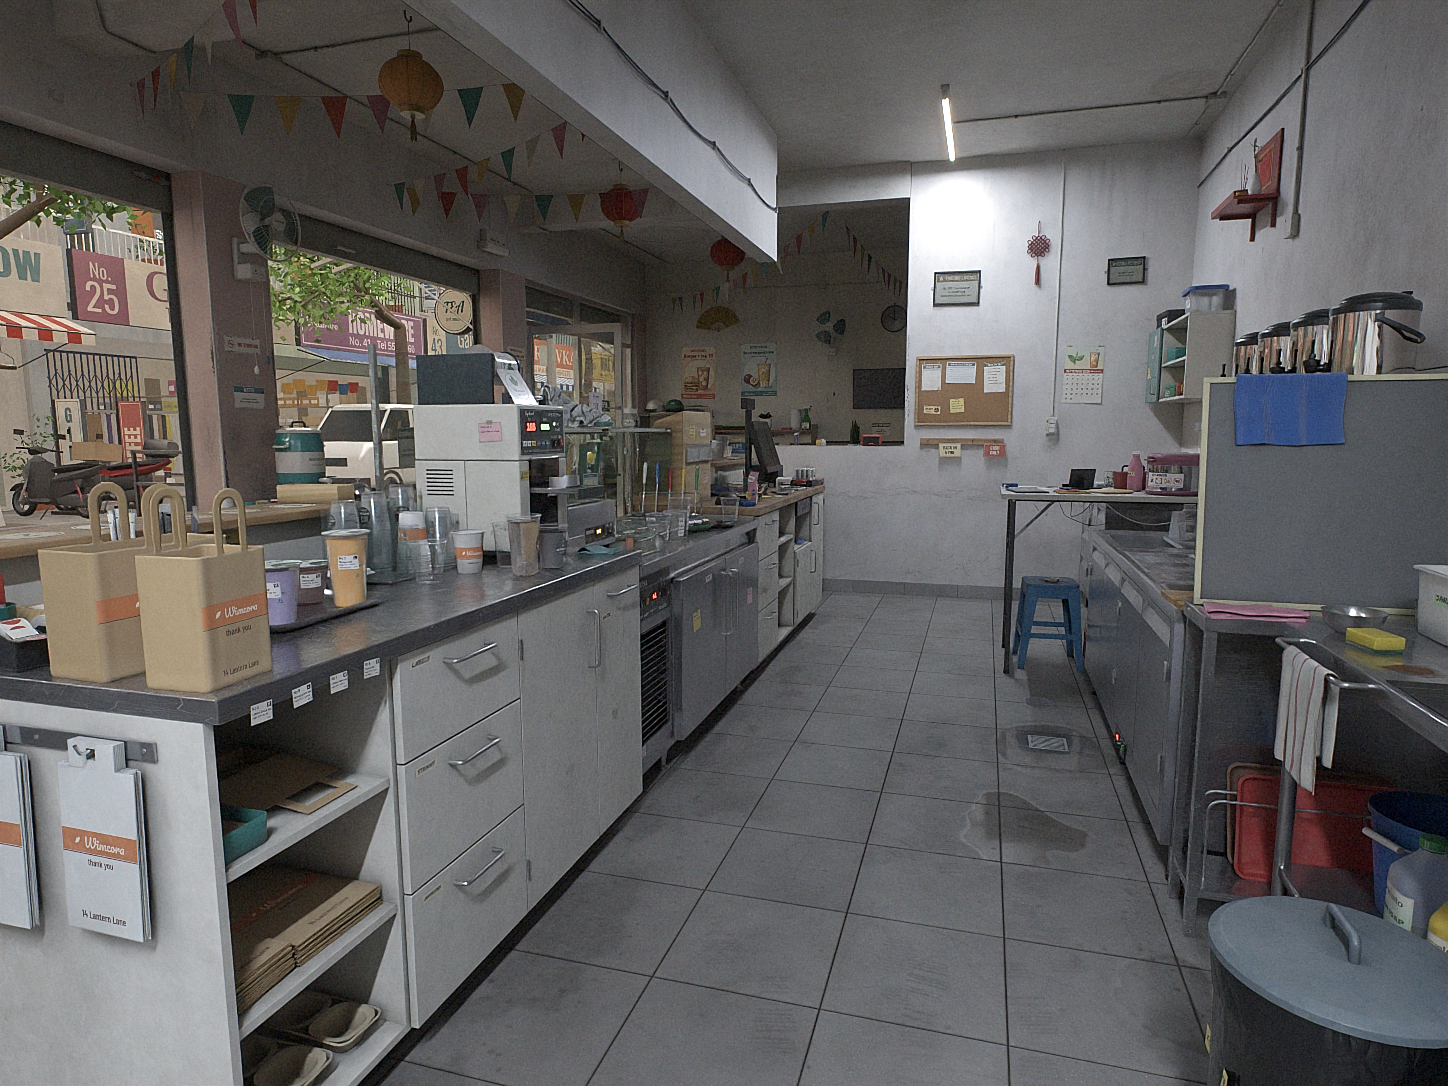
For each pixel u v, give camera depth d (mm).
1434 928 1514
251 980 1380
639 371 9995
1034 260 6092
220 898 1278
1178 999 1941
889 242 8911
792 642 5187
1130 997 1948
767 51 4392
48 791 1349
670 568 3129
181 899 1295
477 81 4763
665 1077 1710
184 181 4413
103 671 1306
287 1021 1712
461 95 4137
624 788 2699
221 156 4493
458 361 2476
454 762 1780
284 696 1344
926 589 6601
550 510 2696
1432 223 2672
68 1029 1408
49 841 1363
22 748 1353
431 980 1758
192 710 1239
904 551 6619
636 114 3441
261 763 1634
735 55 4439
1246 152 4683
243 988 1368
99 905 1301
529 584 2132
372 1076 1715
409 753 1663
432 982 1762
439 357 2493
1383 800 1921
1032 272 6106
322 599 1891
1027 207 6061
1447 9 2631
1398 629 1937
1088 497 4278
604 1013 1898
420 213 6070
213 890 1273
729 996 1954
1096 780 3147
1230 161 4995
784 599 5162
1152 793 2514
